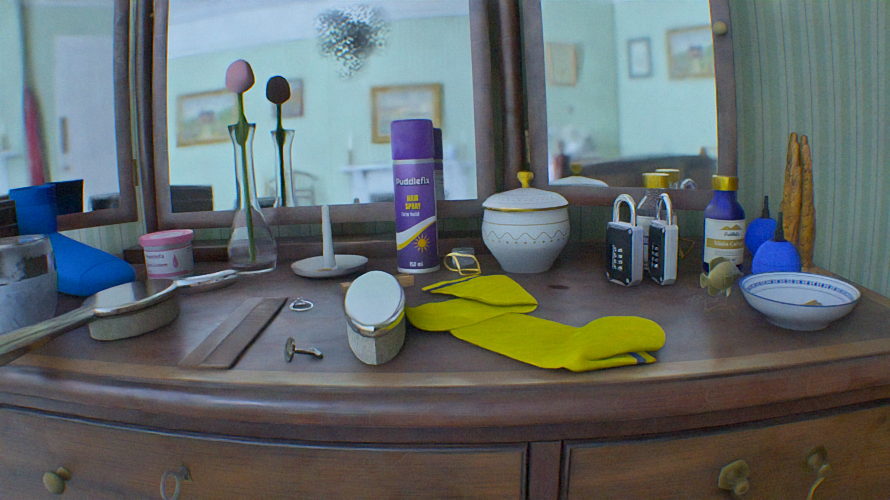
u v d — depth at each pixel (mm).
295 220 708
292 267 621
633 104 608
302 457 348
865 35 716
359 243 708
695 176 586
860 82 732
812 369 306
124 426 354
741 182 784
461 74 673
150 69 706
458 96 677
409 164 597
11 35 612
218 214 717
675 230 505
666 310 446
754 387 305
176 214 723
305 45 680
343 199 705
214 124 703
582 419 313
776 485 332
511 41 663
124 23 677
